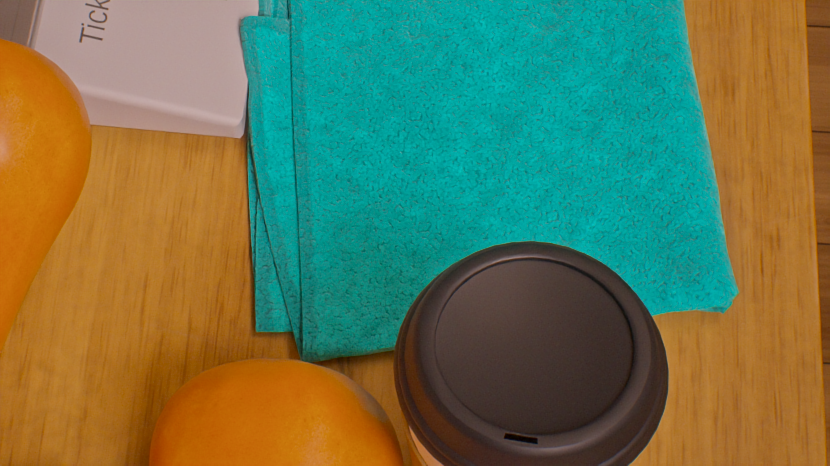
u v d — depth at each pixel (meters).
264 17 0.697
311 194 0.675
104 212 0.681
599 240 0.666
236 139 0.694
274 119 0.687
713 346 0.657
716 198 0.670
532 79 0.697
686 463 0.637
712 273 0.652
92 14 0.685
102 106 0.678
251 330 0.660
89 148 0.638
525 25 0.707
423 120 0.688
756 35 0.714
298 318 0.654
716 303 0.649
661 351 0.546
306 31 0.701
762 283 0.667
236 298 0.665
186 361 0.655
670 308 0.649
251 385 0.580
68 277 0.669
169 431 0.586
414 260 0.662
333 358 0.655
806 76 0.707
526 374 0.535
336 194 0.675
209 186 0.686
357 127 0.687
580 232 0.668
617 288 0.546
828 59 1.720
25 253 0.626
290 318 0.654
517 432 0.524
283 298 0.660
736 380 0.651
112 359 0.655
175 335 0.659
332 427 0.573
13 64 0.622
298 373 0.583
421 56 0.701
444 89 0.695
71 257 0.673
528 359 0.537
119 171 0.689
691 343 0.657
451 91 0.694
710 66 0.708
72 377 0.652
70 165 0.627
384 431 0.585
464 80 0.697
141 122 0.683
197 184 0.686
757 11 0.719
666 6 0.704
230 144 0.693
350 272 0.660
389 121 0.688
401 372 0.544
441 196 0.674
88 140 0.636
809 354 0.655
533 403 0.530
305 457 0.568
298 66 0.695
